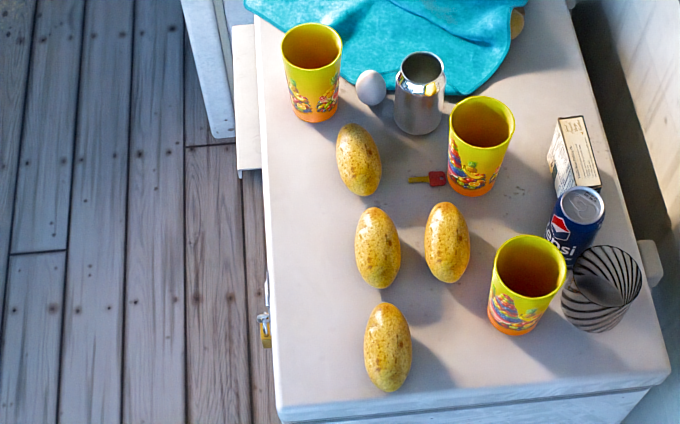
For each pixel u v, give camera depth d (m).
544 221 1.179
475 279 1.138
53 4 2.516
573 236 1.060
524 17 1.356
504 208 1.190
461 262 1.109
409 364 1.049
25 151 2.266
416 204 1.194
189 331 2.017
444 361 1.084
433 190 1.205
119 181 2.218
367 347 1.055
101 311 2.043
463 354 1.088
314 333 1.104
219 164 2.240
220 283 2.076
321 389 1.068
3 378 1.964
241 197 2.191
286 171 1.222
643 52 1.279
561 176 1.159
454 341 1.097
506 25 1.293
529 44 1.330
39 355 1.990
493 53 1.313
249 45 1.349
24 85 2.372
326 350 1.093
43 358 1.987
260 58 1.322
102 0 2.520
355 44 1.329
